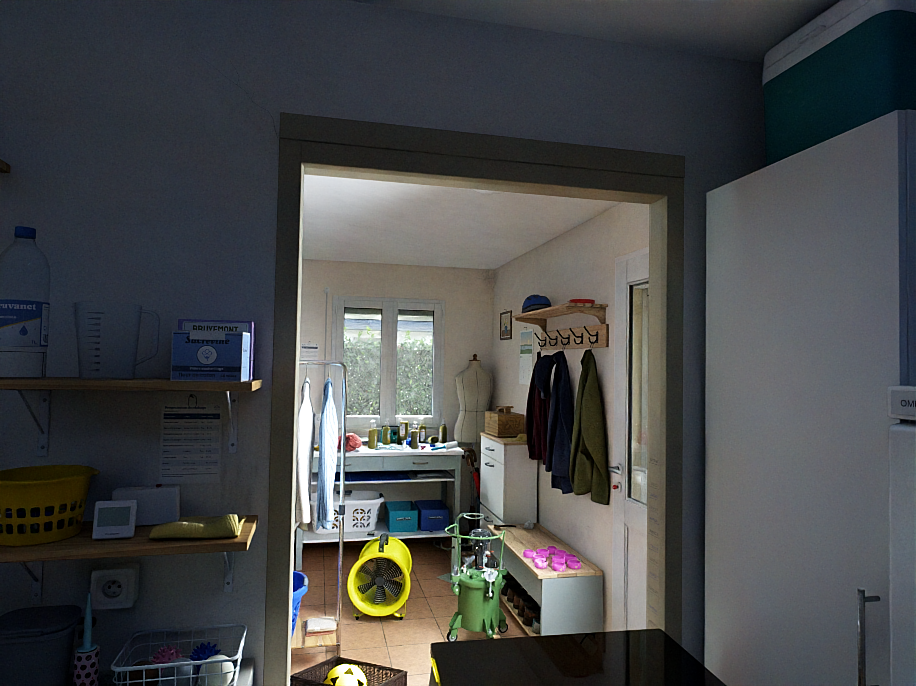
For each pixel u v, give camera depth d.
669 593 1.605
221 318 1.381
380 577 3.696
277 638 1.378
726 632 1.507
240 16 1.411
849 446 1.173
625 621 3.047
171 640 1.337
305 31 1.444
